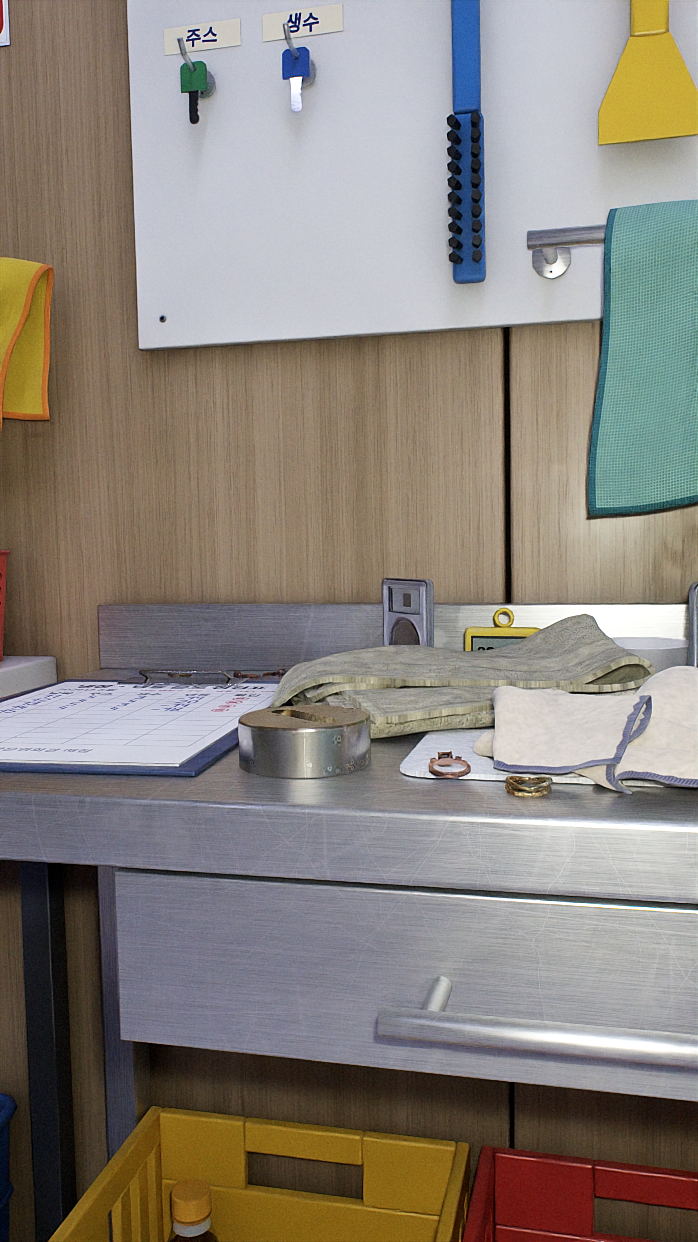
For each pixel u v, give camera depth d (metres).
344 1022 0.469
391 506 0.893
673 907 0.432
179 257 0.906
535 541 0.866
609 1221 0.899
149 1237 0.936
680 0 0.794
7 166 0.952
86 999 1.004
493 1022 0.411
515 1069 0.452
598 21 0.809
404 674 0.674
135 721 0.655
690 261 0.729
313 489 0.908
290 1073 0.959
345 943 0.466
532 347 0.854
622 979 0.438
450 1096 0.924
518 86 0.827
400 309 0.864
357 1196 0.953
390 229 0.861
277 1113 0.966
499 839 0.441
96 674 0.919
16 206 0.953
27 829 0.495
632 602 0.852
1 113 0.949
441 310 0.856
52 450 0.964
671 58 0.775
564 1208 0.869
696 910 0.429
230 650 0.925
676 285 0.735
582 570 0.859
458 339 0.868
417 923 0.457
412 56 0.845
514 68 0.827
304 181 0.874
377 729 0.592
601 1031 0.401
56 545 0.972
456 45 0.811
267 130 0.878
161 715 0.675
